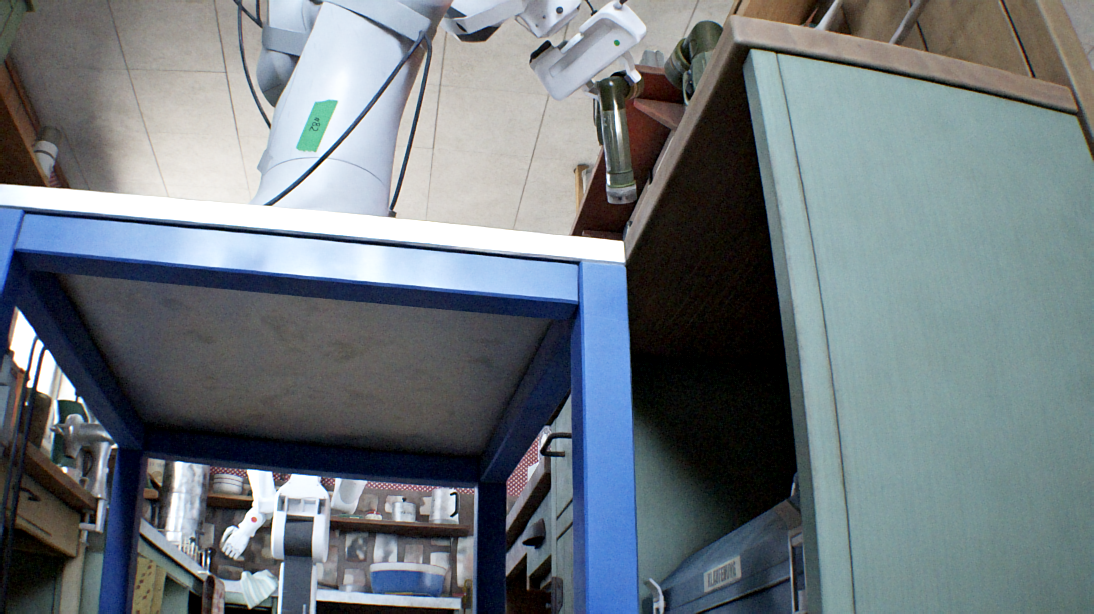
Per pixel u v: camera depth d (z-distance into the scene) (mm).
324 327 586
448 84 2596
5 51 1589
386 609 3637
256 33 2369
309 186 668
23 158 2218
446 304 495
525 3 1252
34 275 478
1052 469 466
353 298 489
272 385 685
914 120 572
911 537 435
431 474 831
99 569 2115
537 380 602
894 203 535
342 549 4115
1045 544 443
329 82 713
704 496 973
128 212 461
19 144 2159
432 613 3717
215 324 584
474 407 723
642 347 1021
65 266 455
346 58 720
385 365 644
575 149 2889
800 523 537
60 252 443
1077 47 651
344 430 782
